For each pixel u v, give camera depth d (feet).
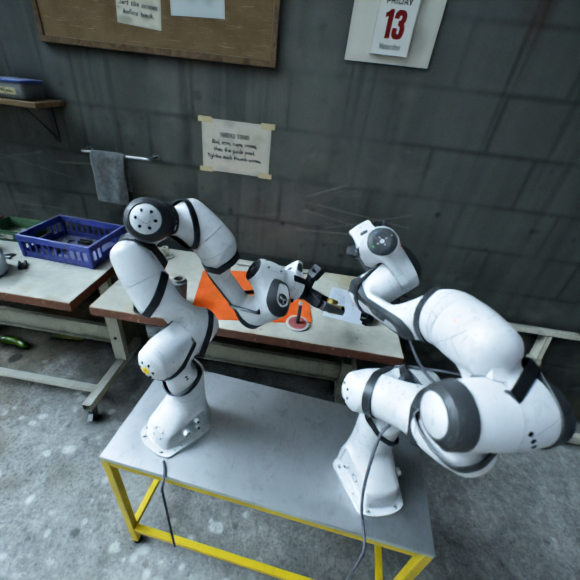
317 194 4.813
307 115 4.273
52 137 4.867
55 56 4.280
